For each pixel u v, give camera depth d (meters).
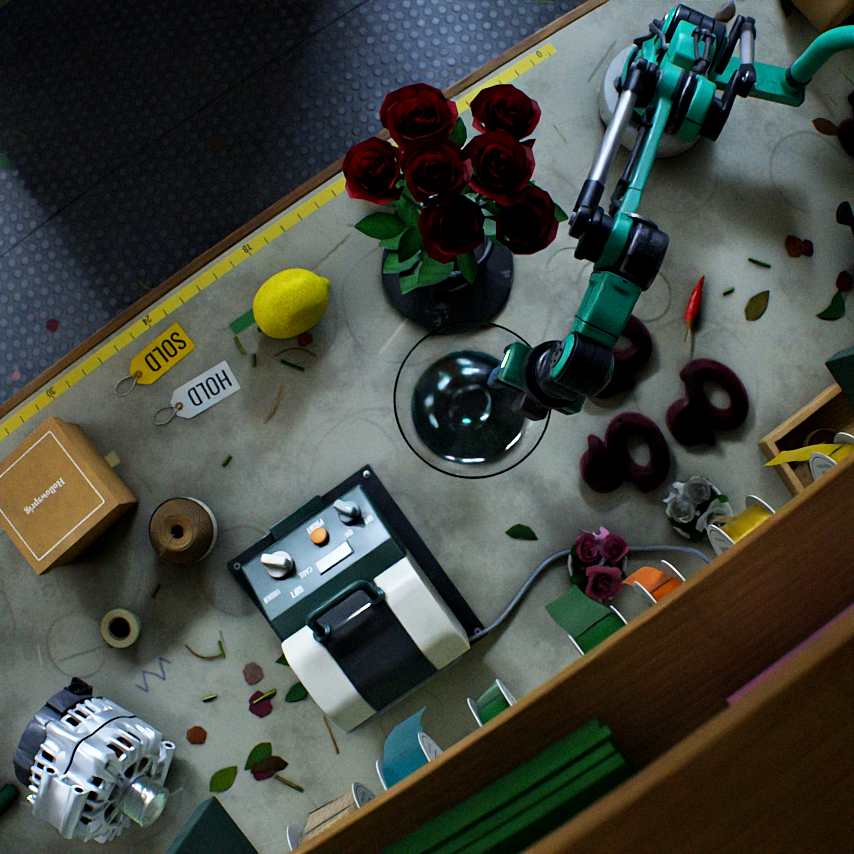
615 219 0.794
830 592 0.522
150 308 1.249
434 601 1.097
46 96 2.170
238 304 1.250
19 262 2.155
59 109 2.169
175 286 1.251
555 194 1.256
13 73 2.172
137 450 1.243
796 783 0.320
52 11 2.178
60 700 1.128
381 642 1.122
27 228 2.158
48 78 2.171
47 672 1.232
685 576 1.240
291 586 1.154
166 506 1.186
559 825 0.431
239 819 1.226
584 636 0.811
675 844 0.320
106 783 1.075
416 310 1.244
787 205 1.258
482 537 1.241
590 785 0.431
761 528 0.529
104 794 1.071
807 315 1.253
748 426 1.247
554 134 1.259
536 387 0.864
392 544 1.145
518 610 1.238
